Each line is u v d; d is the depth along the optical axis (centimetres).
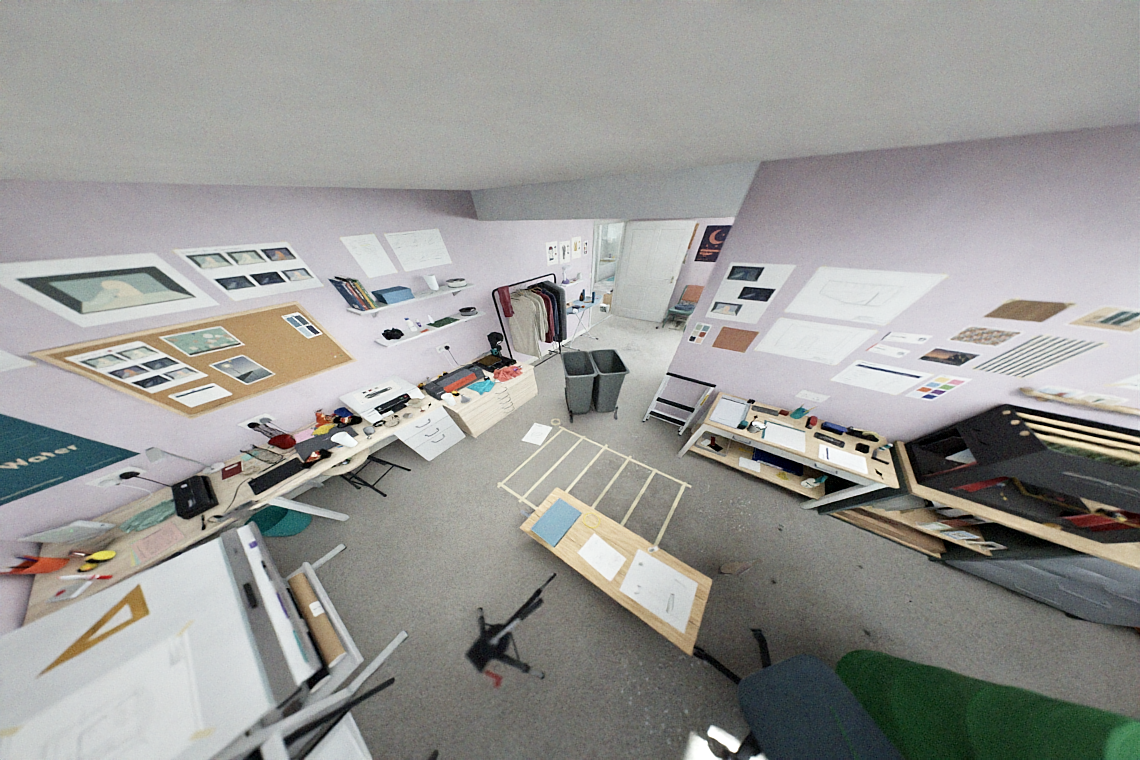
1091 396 101.7
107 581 107.5
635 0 20.7
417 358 228.8
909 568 152.6
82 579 108.5
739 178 112.1
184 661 82.0
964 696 85.0
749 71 32.7
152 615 91.2
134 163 68.0
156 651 83.4
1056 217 82.4
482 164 89.5
